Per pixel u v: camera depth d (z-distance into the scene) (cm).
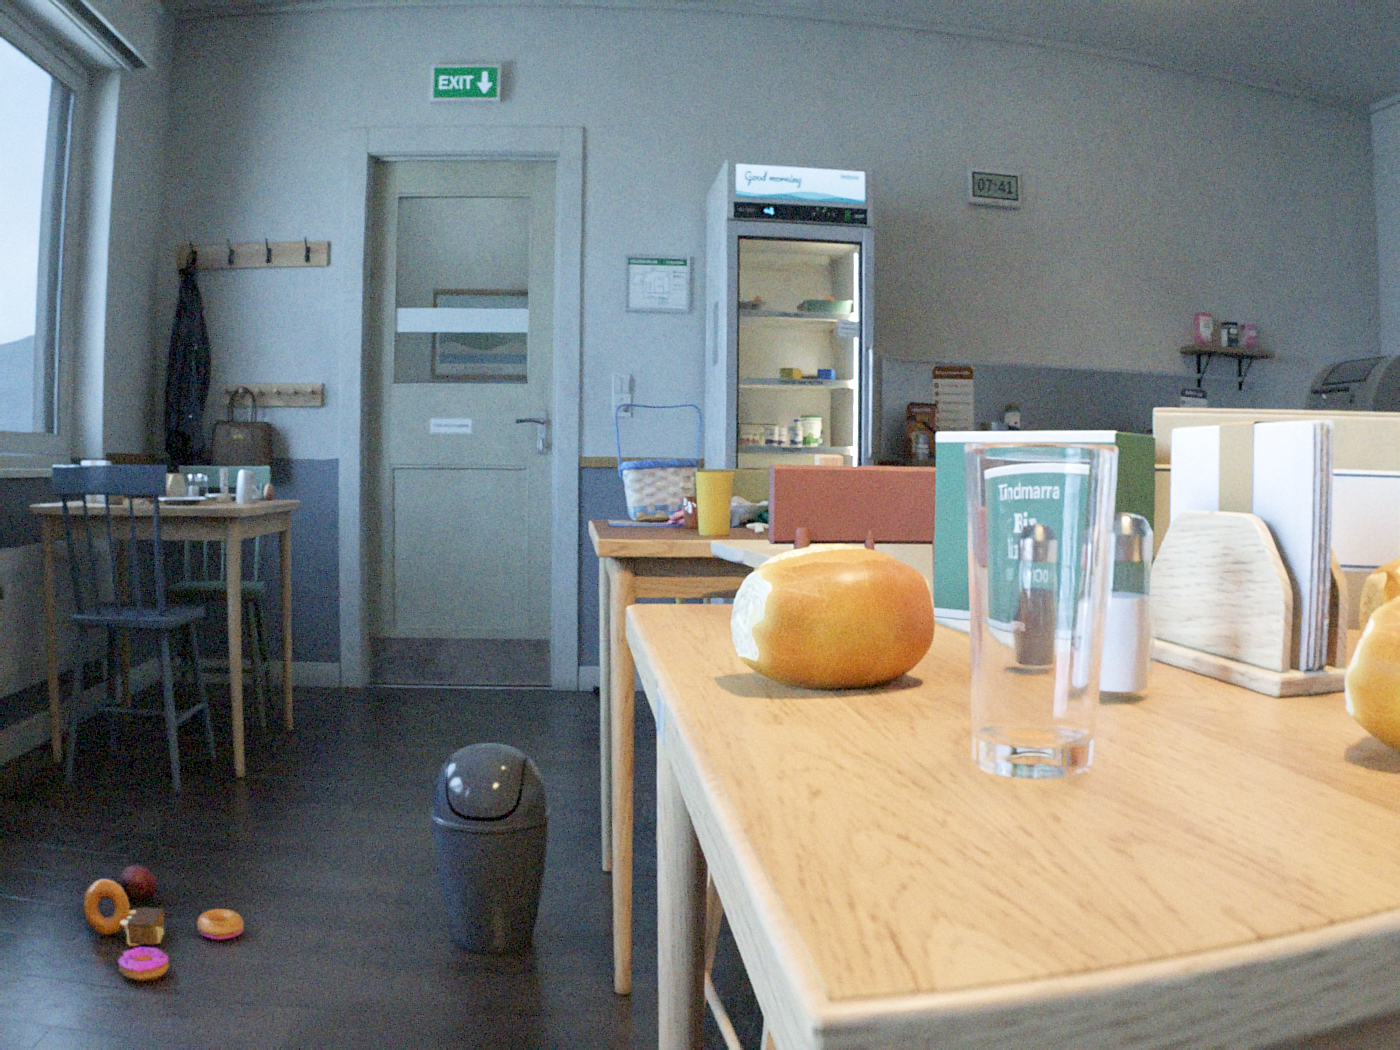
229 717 432.4
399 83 501.2
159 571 323.3
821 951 27.6
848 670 61.4
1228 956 25.8
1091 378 540.2
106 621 321.7
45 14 358.6
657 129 514.5
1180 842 34.6
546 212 518.1
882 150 525.9
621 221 514.2
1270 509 61.6
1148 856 33.5
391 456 514.4
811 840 36.6
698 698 60.3
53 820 282.8
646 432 518.6
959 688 63.1
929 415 513.0
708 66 516.0
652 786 360.9
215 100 491.8
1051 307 537.2
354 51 498.3
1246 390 550.4
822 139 522.7
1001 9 499.6
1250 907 28.4
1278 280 551.3
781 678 62.2
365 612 512.2
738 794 42.1
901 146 526.8
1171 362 545.3
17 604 332.3
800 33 520.0
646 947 233.7
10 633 326.3
